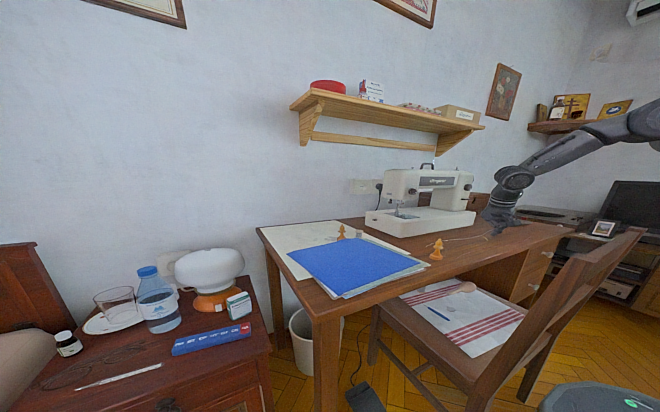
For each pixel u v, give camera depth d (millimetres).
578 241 1616
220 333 493
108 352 425
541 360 677
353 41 733
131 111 533
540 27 1189
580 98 1461
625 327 1128
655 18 1202
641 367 893
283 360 886
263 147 706
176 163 609
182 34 532
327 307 328
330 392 433
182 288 673
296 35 648
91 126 509
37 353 477
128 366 425
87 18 456
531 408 727
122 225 596
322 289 376
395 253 533
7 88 437
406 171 635
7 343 463
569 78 1527
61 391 375
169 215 642
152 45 514
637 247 1097
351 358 903
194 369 422
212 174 661
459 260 515
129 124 538
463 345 544
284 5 610
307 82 706
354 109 677
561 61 1405
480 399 464
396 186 660
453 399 749
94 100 498
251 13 582
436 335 583
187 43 541
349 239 627
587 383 621
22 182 486
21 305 513
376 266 459
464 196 814
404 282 407
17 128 459
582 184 1552
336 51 718
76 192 533
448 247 603
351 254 520
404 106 730
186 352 457
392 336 1029
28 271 504
